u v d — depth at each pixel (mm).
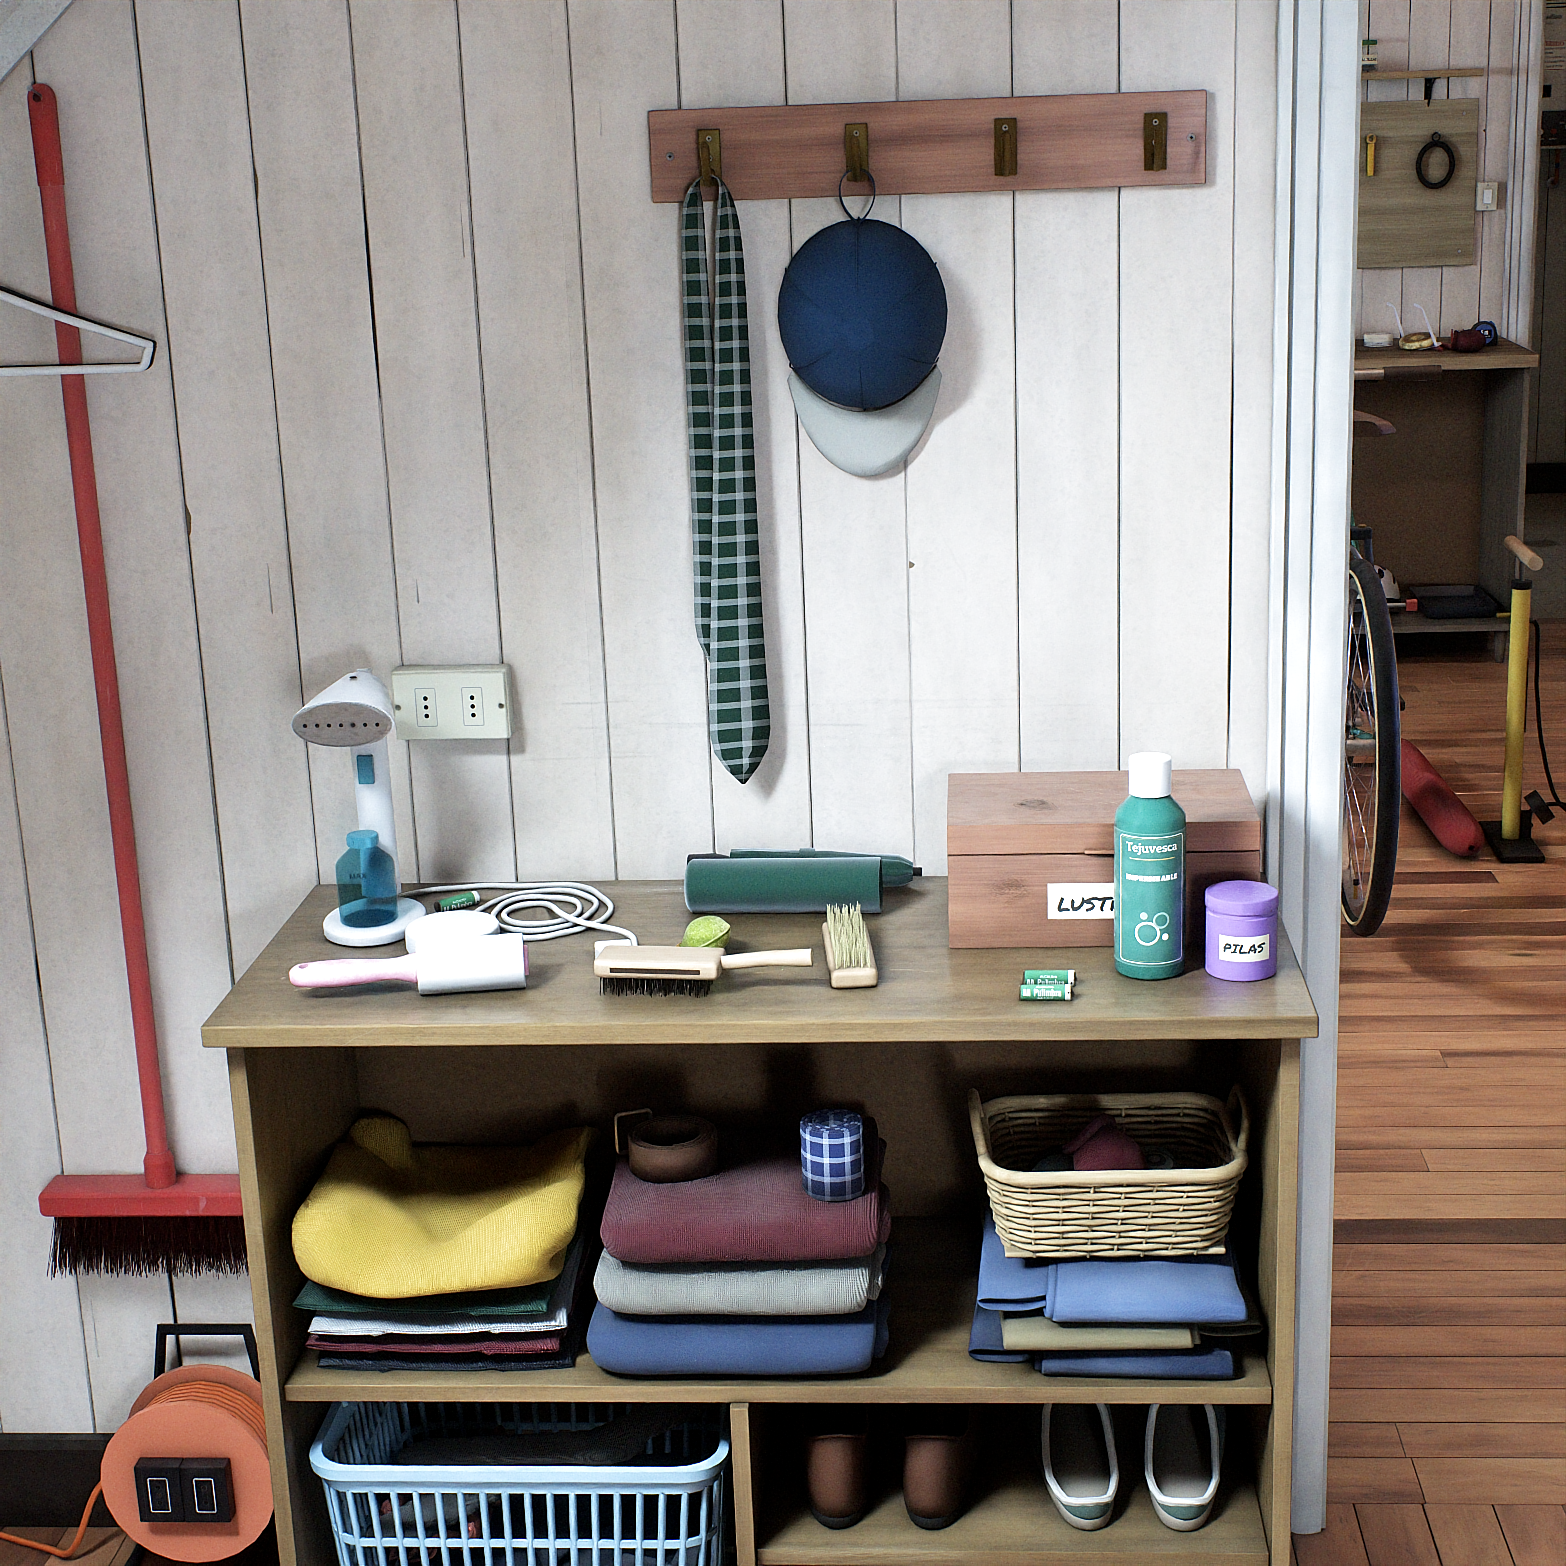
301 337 2565
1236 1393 2372
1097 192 2469
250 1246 2391
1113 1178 2388
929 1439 2463
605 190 2502
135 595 2653
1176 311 2495
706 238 2508
